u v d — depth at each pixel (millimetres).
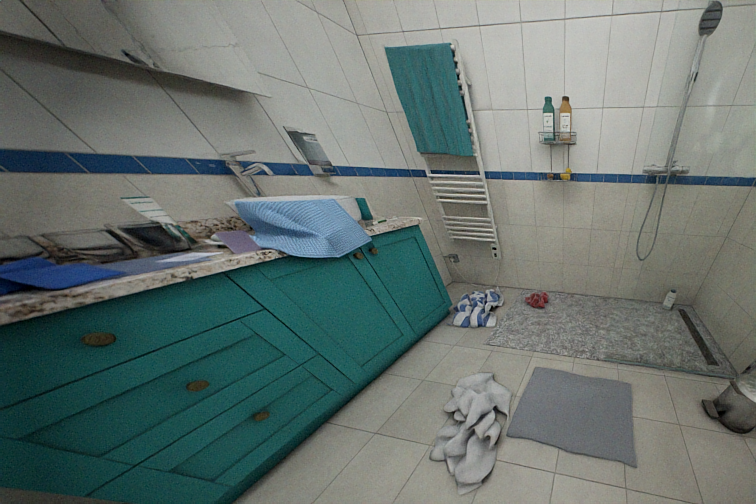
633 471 799
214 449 621
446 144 1320
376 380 1124
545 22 1020
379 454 829
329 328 865
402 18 1092
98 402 462
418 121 1276
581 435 902
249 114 847
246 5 812
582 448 855
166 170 699
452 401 985
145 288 484
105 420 473
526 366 1231
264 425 716
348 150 1184
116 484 490
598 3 959
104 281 456
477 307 1616
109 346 466
